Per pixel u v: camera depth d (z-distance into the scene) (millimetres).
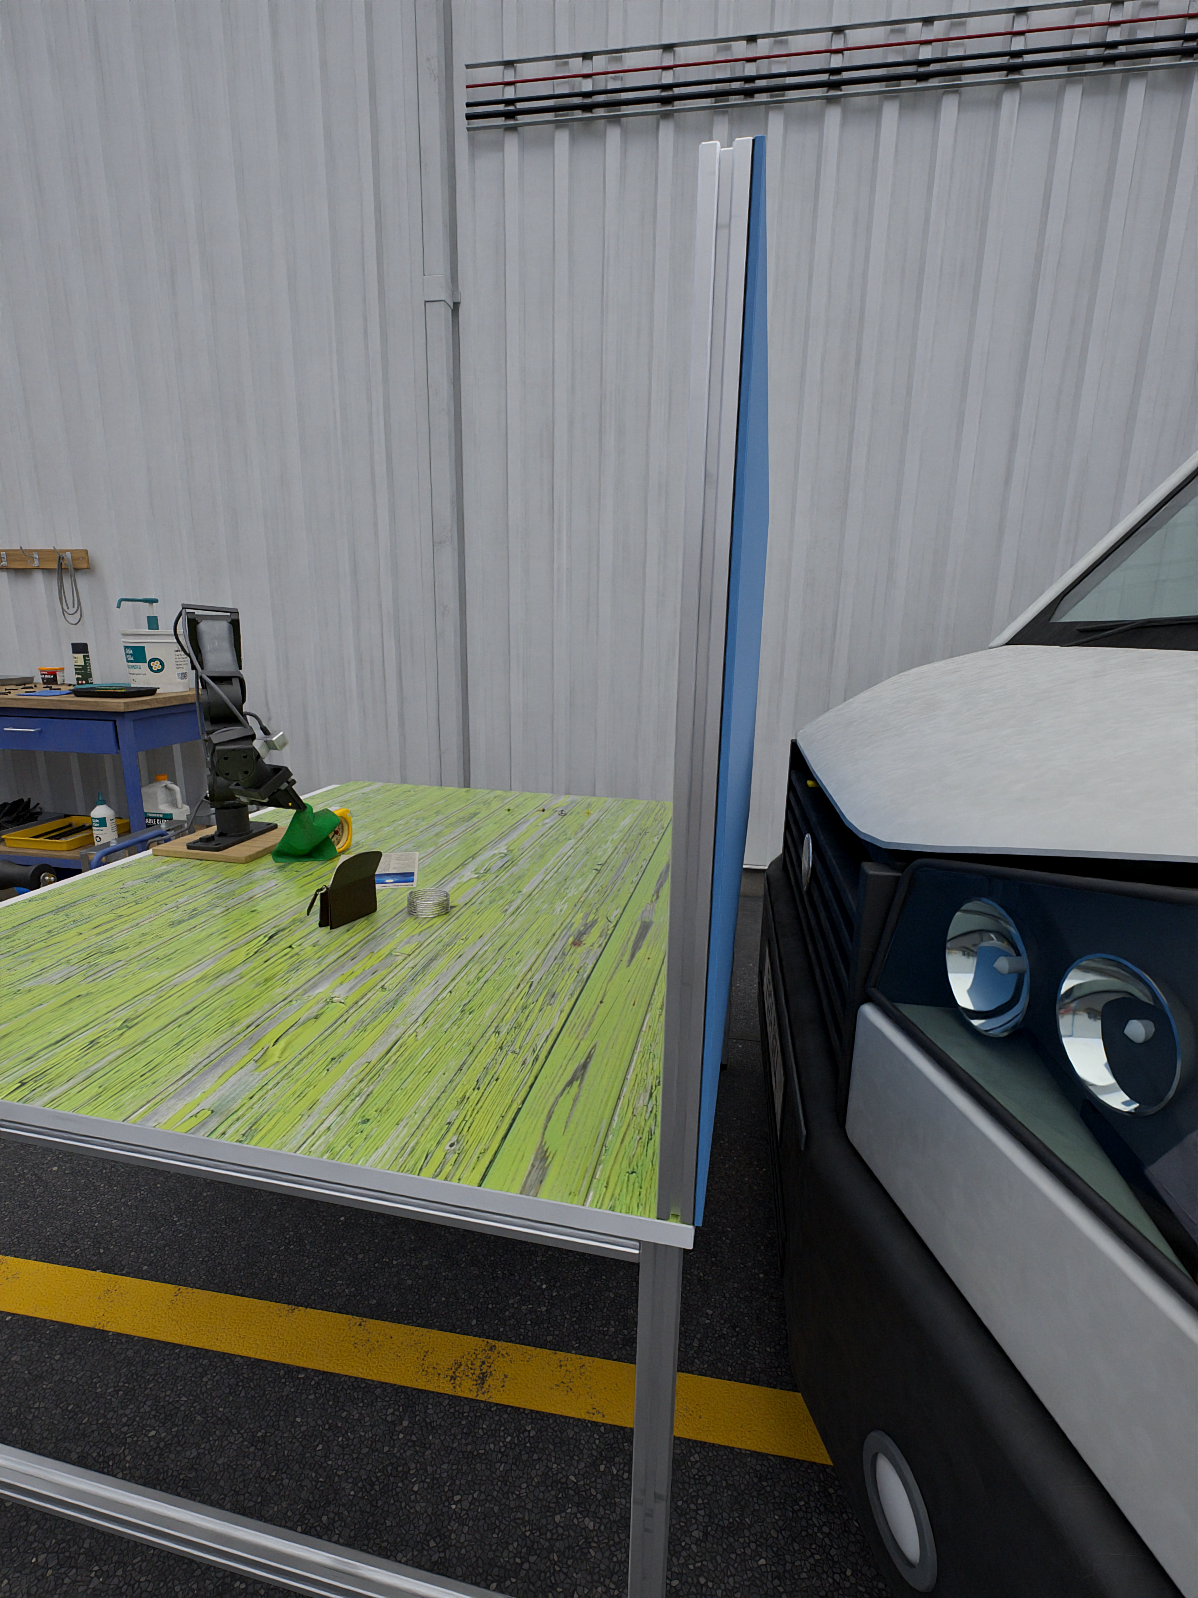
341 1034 828
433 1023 854
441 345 2989
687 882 517
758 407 577
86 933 1080
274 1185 668
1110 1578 474
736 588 460
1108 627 1525
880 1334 718
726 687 474
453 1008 888
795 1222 955
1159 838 583
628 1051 805
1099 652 1393
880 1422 722
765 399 758
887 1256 715
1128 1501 486
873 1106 793
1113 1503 504
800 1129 919
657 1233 579
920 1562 652
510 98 2816
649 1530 674
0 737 3038
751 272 420
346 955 1024
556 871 1392
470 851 1505
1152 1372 466
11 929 1090
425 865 1413
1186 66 2486
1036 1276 563
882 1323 714
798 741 1598
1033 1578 529
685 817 499
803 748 1496
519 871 1388
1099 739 837
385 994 919
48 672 3461
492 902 1230
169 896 1231
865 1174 806
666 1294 603
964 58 2568
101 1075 746
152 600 3220
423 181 2865
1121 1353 489
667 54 2716
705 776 490
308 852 1438
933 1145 688
